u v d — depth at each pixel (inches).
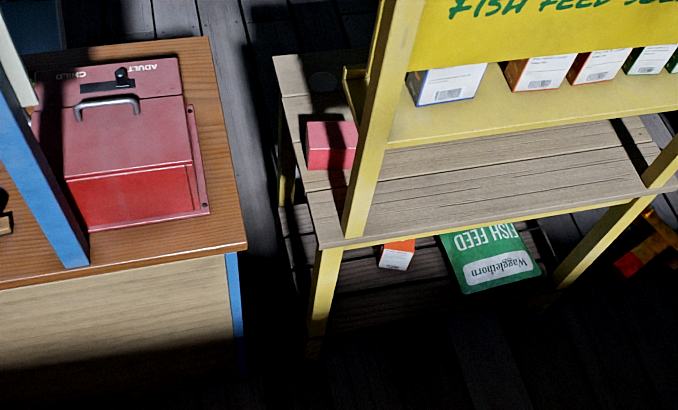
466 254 68.99
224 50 97.96
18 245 41.72
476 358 75.22
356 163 39.73
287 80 54.90
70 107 40.84
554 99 40.53
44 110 40.52
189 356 59.76
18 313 44.37
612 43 36.54
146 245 42.61
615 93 41.37
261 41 99.77
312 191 49.29
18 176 32.13
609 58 39.71
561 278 69.52
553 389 74.14
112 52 51.55
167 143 39.47
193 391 70.07
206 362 62.33
